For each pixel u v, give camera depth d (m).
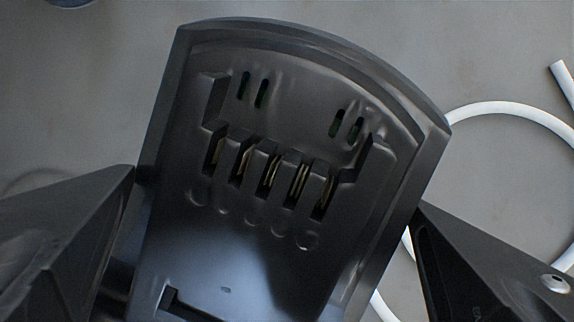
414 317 0.254
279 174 0.088
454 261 0.092
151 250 0.099
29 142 0.291
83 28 0.290
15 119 0.293
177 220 0.095
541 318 0.075
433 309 0.099
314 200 0.088
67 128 0.288
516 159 0.251
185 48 0.101
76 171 0.286
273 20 0.106
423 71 0.260
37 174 0.289
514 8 0.255
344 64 0.095
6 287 0.062
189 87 0.085
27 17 0.296
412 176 0.099
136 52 0.284
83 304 0.083
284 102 0.095
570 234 0.245
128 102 0.283
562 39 0.250
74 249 0.073
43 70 0.292
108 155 0.283
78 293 0.078
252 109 0.097
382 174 0.084
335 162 0.098
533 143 0.250
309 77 0.093
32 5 0.296
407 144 0.093
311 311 0.096
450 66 0.258
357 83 0.092
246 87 0.096
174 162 0.091
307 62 0.092
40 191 0.086
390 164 0.083
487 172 0.253
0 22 0.299
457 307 0.088
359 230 0.088
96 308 0.107
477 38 0.257
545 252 0.246
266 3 0.274
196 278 0.099
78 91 0.288
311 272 0.093
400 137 0.093
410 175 0.099
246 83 0.105
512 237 0.249
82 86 0.288
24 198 0.082
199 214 0.094
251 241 0.094
